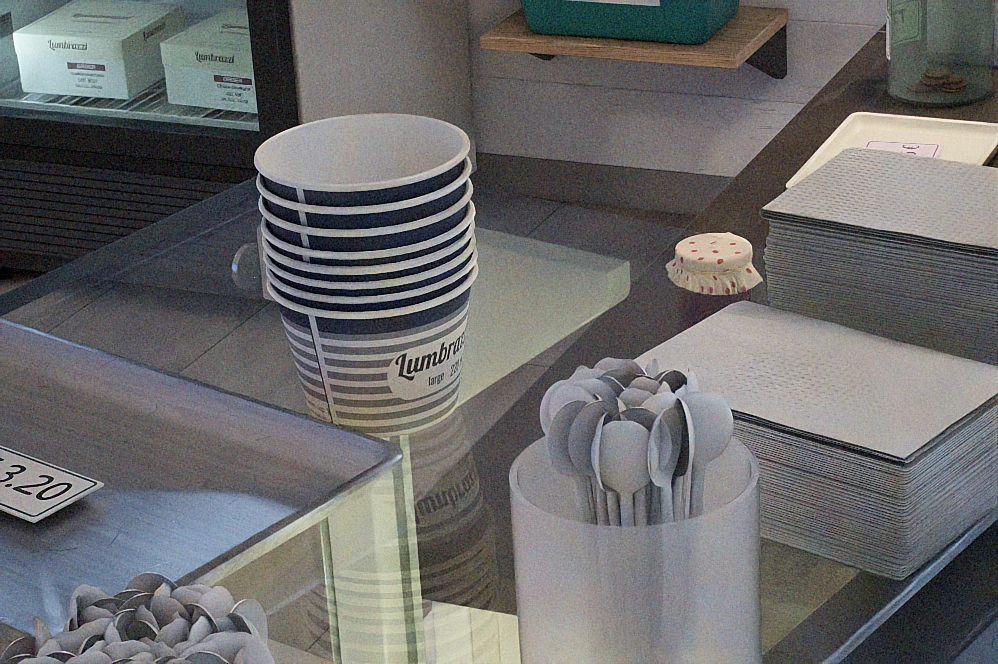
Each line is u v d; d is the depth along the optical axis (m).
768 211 0.966
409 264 0.935
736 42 4.040
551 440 0.759
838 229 0.952
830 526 0.859
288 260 0.944
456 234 0.947
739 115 4.318
